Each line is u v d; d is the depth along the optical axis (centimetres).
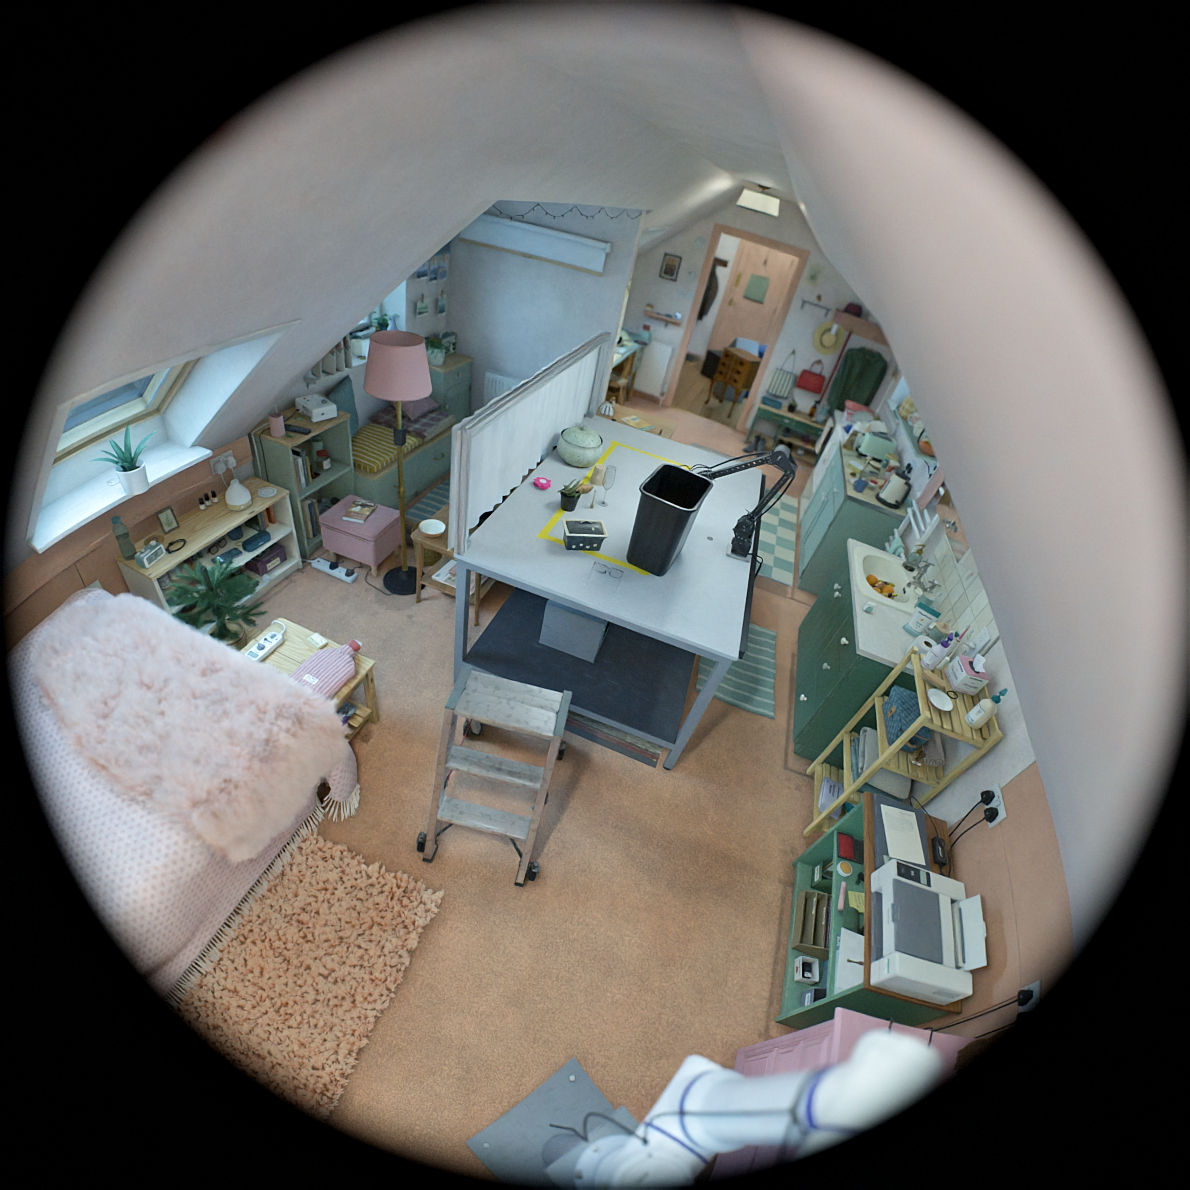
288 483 294.5
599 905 211.9
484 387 444.3
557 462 301.5
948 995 134.6
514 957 190.4
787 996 190.8
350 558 338.3
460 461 193.6
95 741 147.9
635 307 613.9
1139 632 16.9
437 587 309.4
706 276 568.4
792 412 602.7
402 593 322.1
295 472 297.4
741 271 785.9
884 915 153.6
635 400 664.7
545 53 88.7
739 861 238.4
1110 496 15.7
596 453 297.0
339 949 175.5
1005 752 180.6
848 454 424.2
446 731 184.6
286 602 298.7
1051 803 128.6
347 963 173.1
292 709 176.6
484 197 161.9
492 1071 159.9
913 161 20.6
